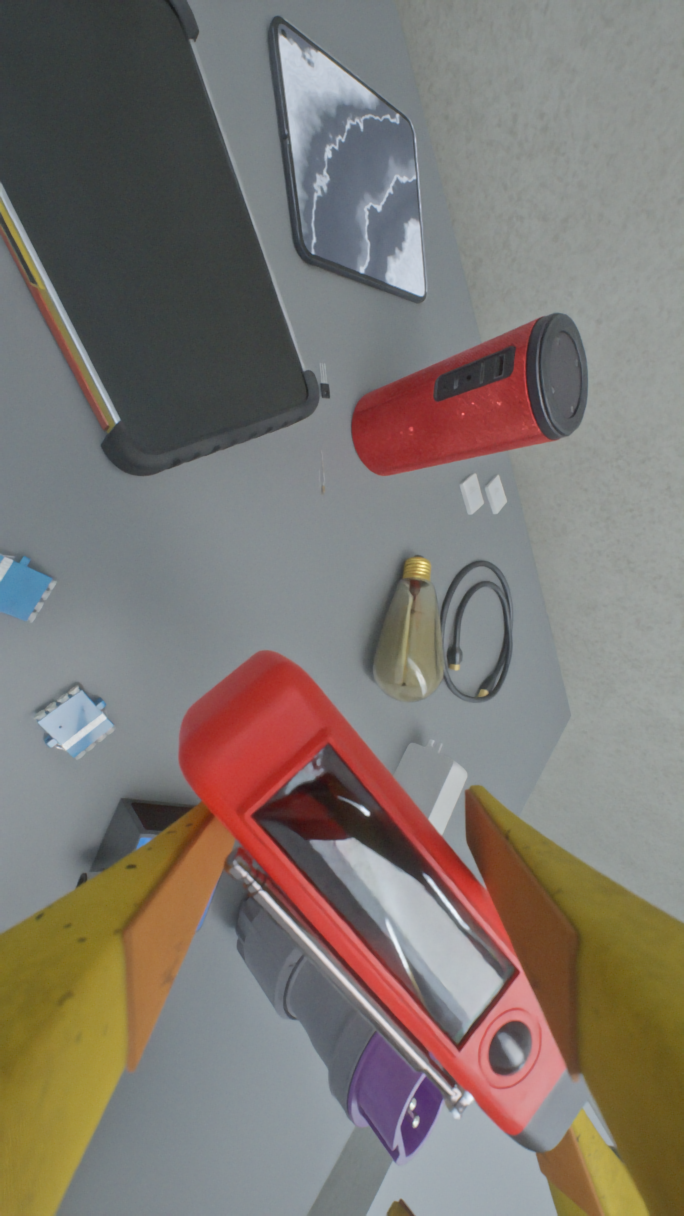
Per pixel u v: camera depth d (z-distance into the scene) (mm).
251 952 283
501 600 531
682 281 381
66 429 224
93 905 57
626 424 479
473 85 390
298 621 333
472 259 478
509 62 367
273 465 307
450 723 483
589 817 1022
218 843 89
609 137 356
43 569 222
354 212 328
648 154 348
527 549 572
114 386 207
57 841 236
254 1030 336
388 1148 197
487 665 527
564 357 250
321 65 298
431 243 399
